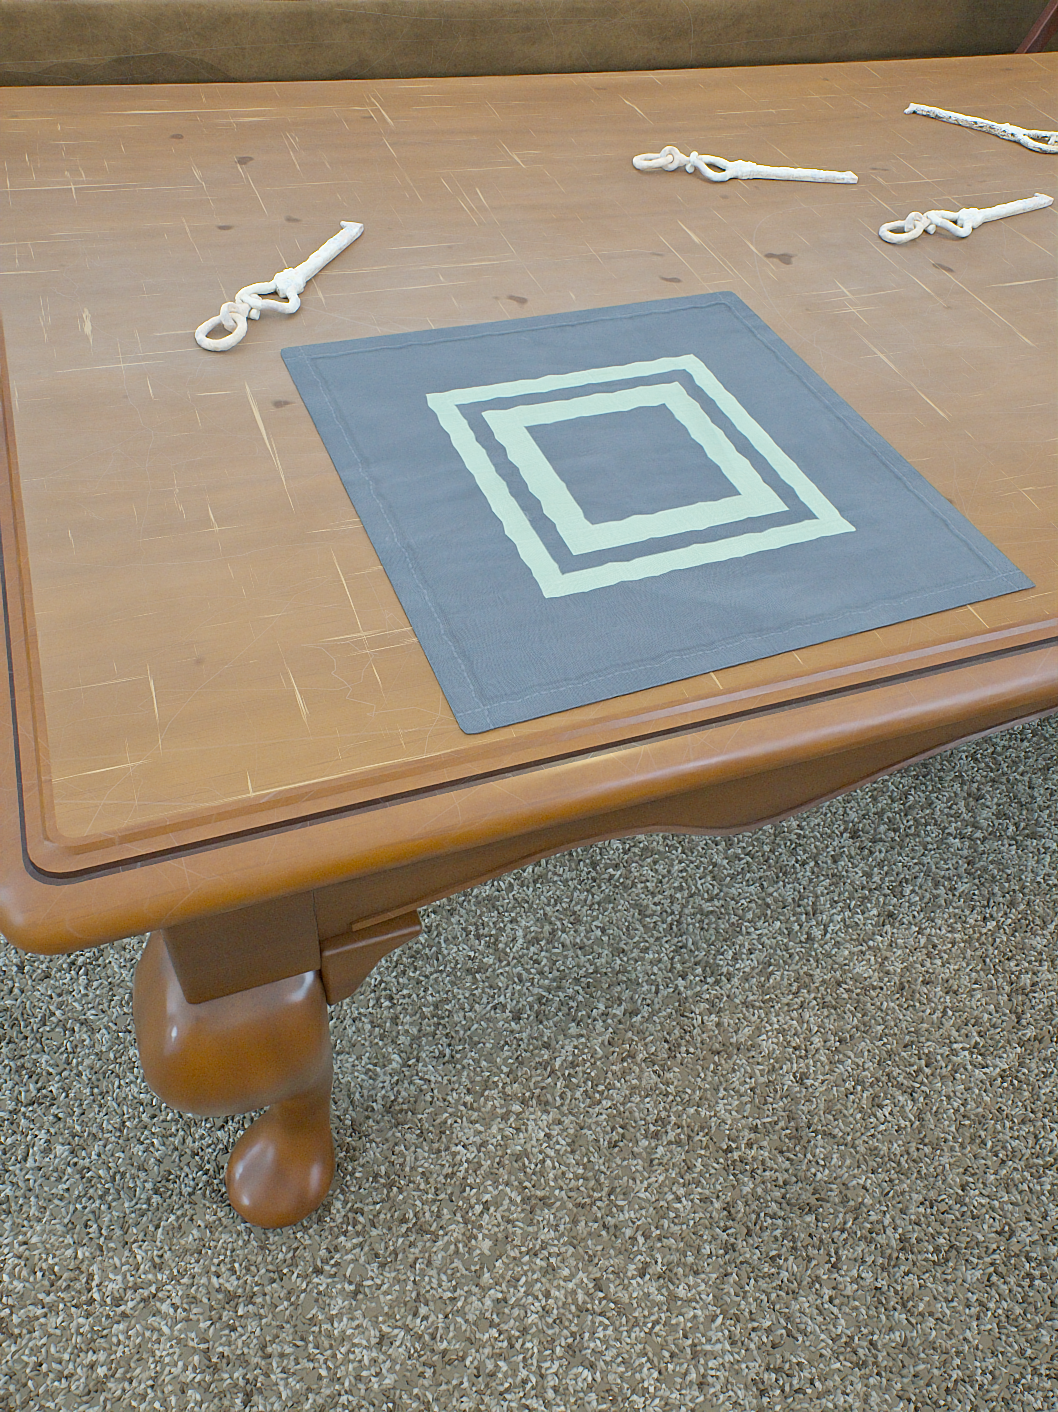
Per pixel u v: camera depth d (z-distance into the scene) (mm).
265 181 537
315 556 354
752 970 700
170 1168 591
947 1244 599
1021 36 1447
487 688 320
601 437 414
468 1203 593
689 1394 540
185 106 587
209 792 287
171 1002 385
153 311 446
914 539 389
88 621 325
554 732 313
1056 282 543
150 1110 611
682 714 325
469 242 515
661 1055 660
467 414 416
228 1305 545
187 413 401
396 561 355
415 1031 650
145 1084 615
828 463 416
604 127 626
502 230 526
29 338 424
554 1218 592
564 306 482
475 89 646
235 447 390
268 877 285
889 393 457
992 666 359
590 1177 608
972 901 754
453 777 302
